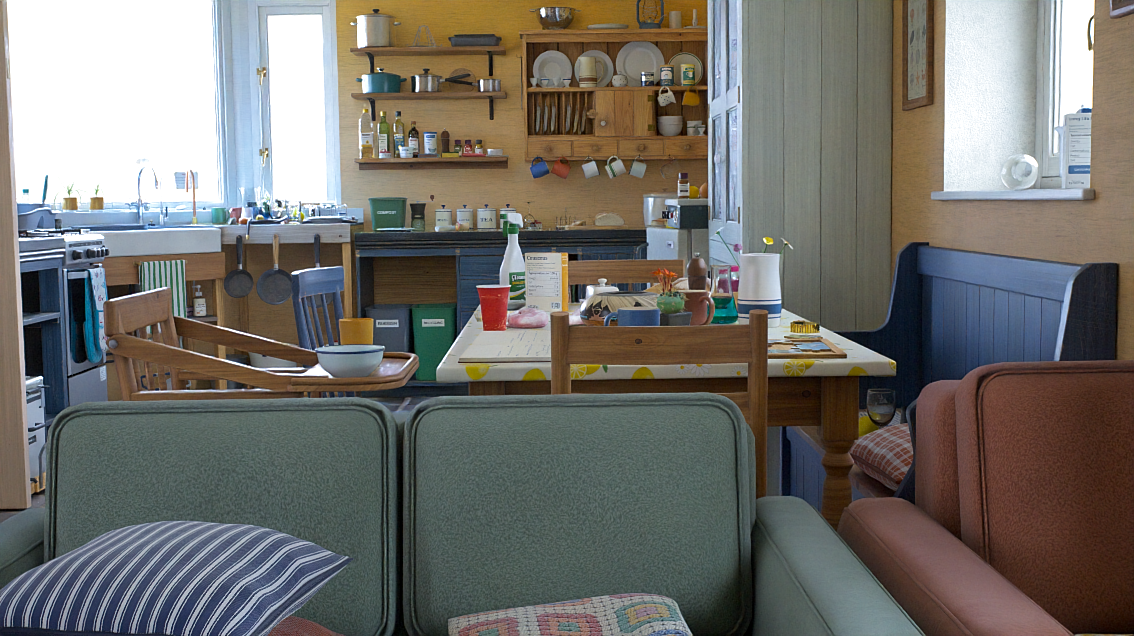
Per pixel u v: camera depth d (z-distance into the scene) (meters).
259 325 7.766
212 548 1.534
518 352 2.586
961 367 3.471
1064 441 1.835
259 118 7.782
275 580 1.524
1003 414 1.848
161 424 1.854
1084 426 1.840
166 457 1.836
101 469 1.841
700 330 2.260
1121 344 2.550
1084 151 2.844
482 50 7.417
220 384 7.232
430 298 7.746
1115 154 2.565
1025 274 2.948
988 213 3.312
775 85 4.204
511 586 1.831
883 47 4.198
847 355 2.552
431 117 7.676
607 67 7.617
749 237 4.245
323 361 2.372
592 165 7.427
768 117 4.212
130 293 7.269
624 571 1.826
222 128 7.743
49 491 1.859
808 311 4.267
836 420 2.525
